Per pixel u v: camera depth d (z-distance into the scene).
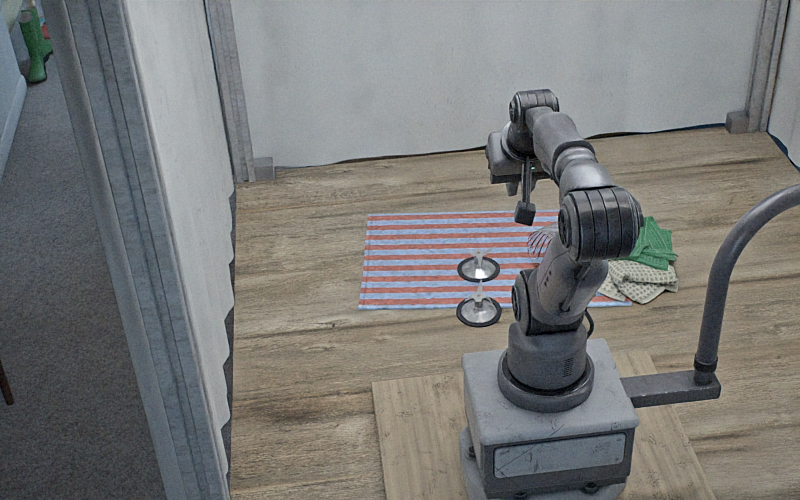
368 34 2.152
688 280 1.915
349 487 1.551
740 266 1.942
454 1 2.125
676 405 1.659
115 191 0.919
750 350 1.755
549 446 1.384
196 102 1.677
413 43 2.169
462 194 2.180
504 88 2.254
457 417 1.640
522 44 2.198
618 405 1.397
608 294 1.875
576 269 1.139
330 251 2.036
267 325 1.862
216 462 1.125
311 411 1.683
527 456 1.390
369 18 2.133
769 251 1.976
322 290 1.937
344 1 2.105
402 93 2.235
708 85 2.316
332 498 1.535
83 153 0.906
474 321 1.839
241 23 2.098
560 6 2.172
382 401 1.676
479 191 2.187
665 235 2.010
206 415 1.084
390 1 2.116
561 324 1.299
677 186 2.170
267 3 2.085
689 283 1.908
